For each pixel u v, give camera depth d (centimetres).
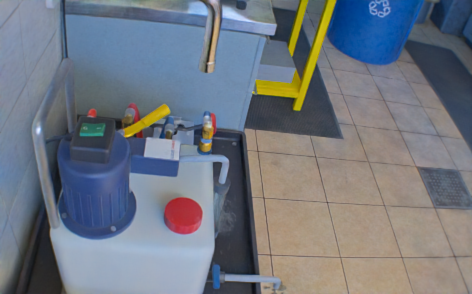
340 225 185.3
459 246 185.7
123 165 66.0
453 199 210.1
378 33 286.1
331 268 167.4
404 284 165.7
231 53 127.5
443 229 192.8
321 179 205.5
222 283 105.1
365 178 211.0
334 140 229.7
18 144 94.6
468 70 336.2
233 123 145.5
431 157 233.8
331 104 254.9
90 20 117.9
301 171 207.2
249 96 138.6
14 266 95.5
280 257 167.9
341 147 226.2
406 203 202.2
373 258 174.1
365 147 229.8
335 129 236.5
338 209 192.3
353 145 229.3
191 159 85.9
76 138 63.1
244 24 120.8
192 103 139.3
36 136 57.6
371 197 201.6
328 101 256.4
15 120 91.0
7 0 76.3
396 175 216.7
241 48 126.5
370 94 272.5
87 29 119.7
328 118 243.1
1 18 75.0
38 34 99.8
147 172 84.2
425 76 308.1
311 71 223.1
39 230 104.0
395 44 295.0
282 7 352.9
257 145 216.2
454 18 375.9
